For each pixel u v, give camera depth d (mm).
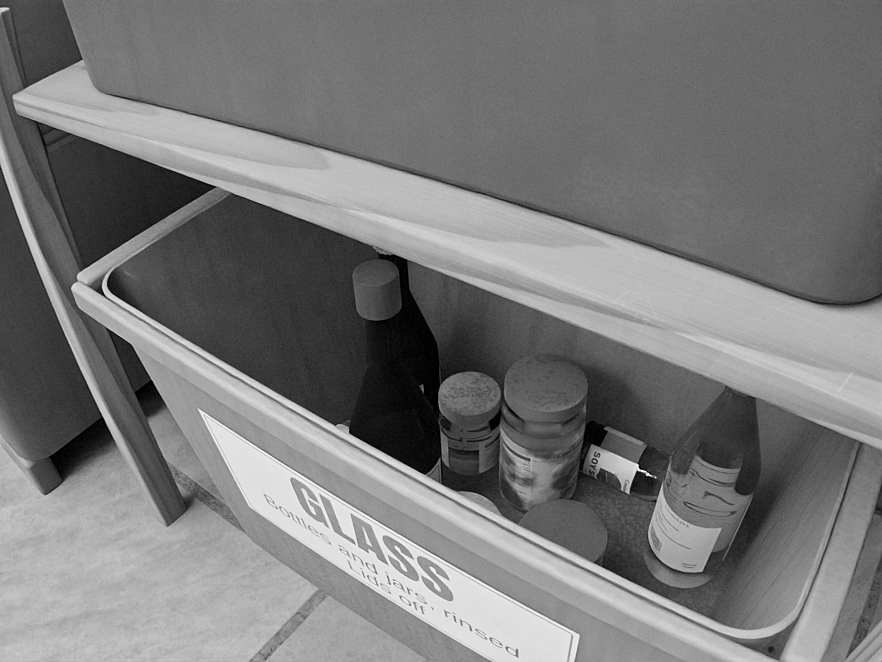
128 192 662
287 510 529
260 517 599
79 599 629
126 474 753
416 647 581
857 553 304
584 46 207
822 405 196
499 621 420
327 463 382
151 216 698
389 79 259
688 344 214
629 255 243
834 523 323
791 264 212
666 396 689
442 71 243
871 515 320
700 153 208
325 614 627
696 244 230
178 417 557
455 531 341
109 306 470
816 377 195
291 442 395
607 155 228
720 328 213
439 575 426
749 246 218
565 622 367
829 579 295
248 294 627
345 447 372
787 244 209
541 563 316
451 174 273
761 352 204
